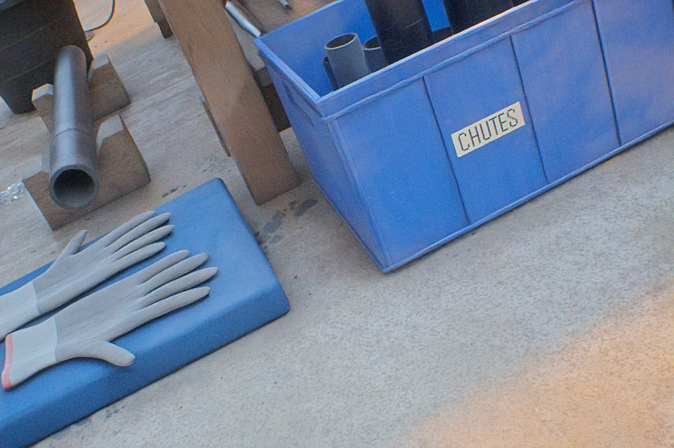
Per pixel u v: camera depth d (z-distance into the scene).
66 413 0.715
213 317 0.724
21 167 1.402
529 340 0.610
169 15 0.820
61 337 0.772
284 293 0.744
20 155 1.463
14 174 1.385
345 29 0.872
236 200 0.982
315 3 1.027
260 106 0.895
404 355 0.648
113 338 0.738
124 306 0.777
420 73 0.659
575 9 0.681
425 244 0.739
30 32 1.590
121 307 0.778
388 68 0.649
